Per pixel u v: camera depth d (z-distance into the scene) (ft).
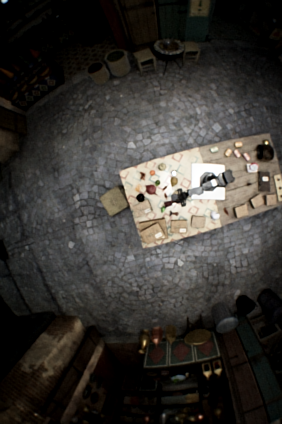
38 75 5.924
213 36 5.392
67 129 7.779
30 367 4.531
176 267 8.097
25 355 5.438
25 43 4.477
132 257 8.344
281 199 4.452
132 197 5.267
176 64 6.336
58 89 7.431
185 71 6.369
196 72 6.288
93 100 7.325
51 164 8.225
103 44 6.506
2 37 3.091
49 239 8.988
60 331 8.050
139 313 8.897
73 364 5.972
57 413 2.679
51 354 5.940
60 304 9.804
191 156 4.803
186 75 6.412
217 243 7.623
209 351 6.616
